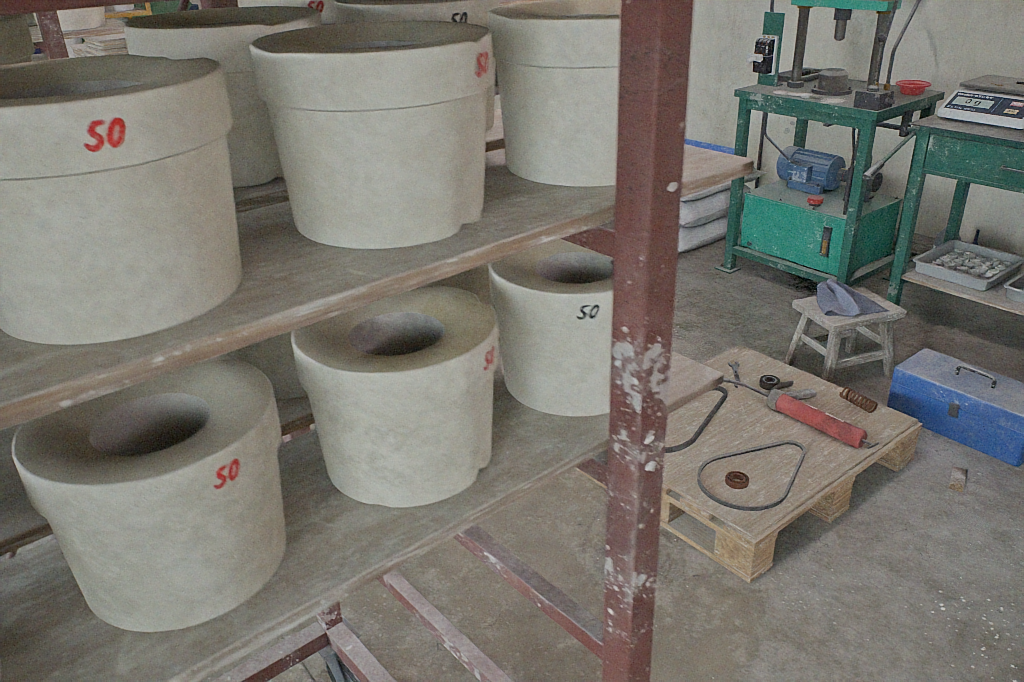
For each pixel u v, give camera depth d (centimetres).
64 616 64.7
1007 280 316.1
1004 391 251.8
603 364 84.5
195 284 53.6
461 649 124.8
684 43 61.9
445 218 65.3
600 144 75.1
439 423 71.4
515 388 90.1
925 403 262.4
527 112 75.9
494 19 74.8
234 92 76.0
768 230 363.8
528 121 76.3
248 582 64.9
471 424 74.3
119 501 55.6
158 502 56.5
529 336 84.4
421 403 69.1
